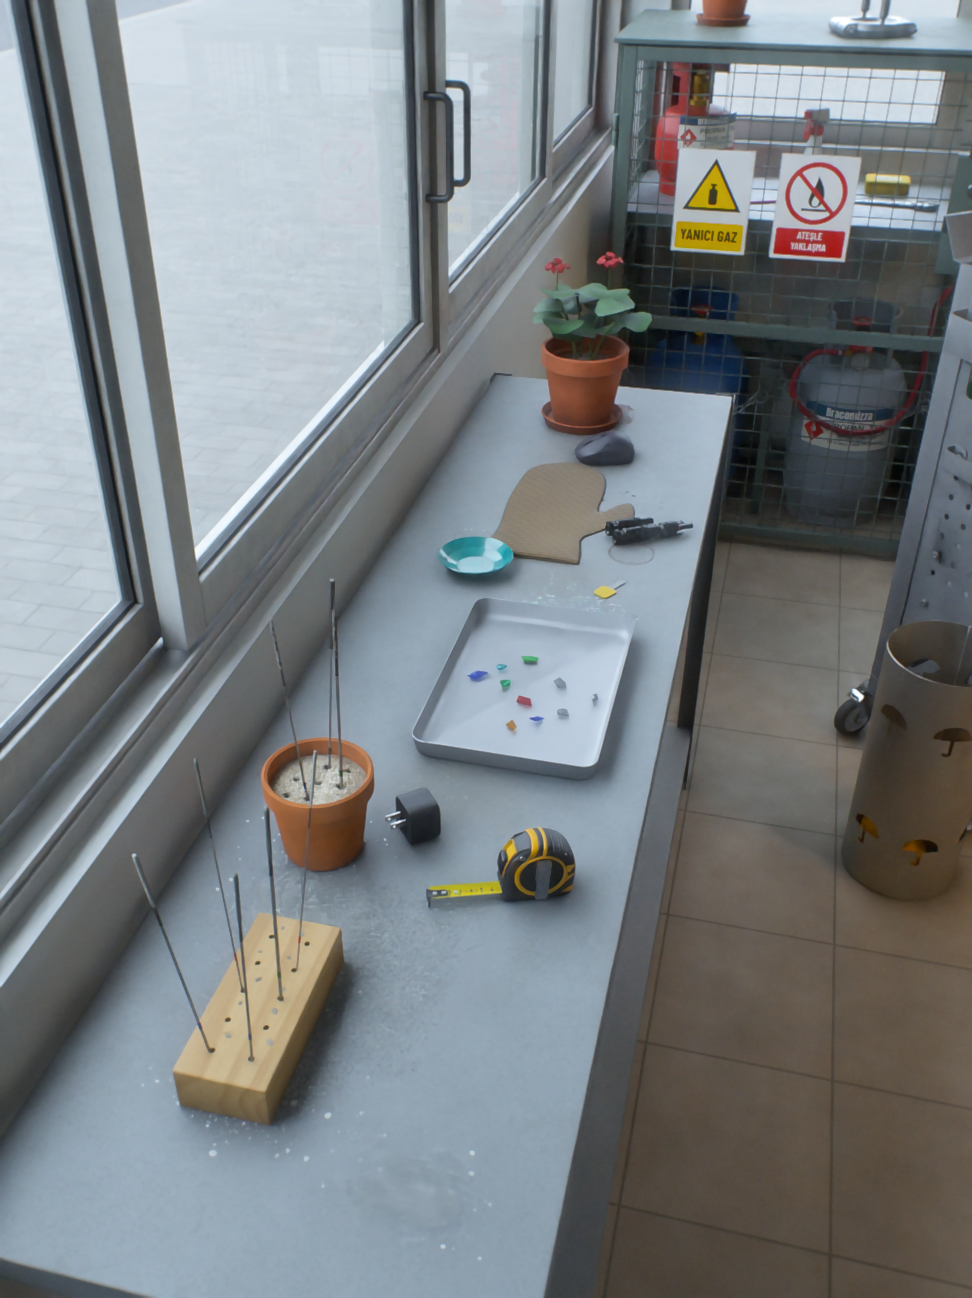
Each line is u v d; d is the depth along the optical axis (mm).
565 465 1914
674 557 1681
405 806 1191
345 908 1135
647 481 1875
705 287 3506
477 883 1150
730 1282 1731
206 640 1283
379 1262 858
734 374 3449
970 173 2840
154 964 1080
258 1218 885
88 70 964
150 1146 933
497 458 1941
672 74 3421
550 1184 907
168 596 1228
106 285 1060
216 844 1207
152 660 1254
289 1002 993
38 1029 1008
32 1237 874
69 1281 854
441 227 1909
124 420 1148
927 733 2134
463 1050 1005
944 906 2329
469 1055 1001
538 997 1051
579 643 1502
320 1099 967
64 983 1039
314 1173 914
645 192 3276
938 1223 1805
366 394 1701
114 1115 955
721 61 2838
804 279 3573
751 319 3671
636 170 3347
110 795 1118
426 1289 843
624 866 1183
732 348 3496
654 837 2277
